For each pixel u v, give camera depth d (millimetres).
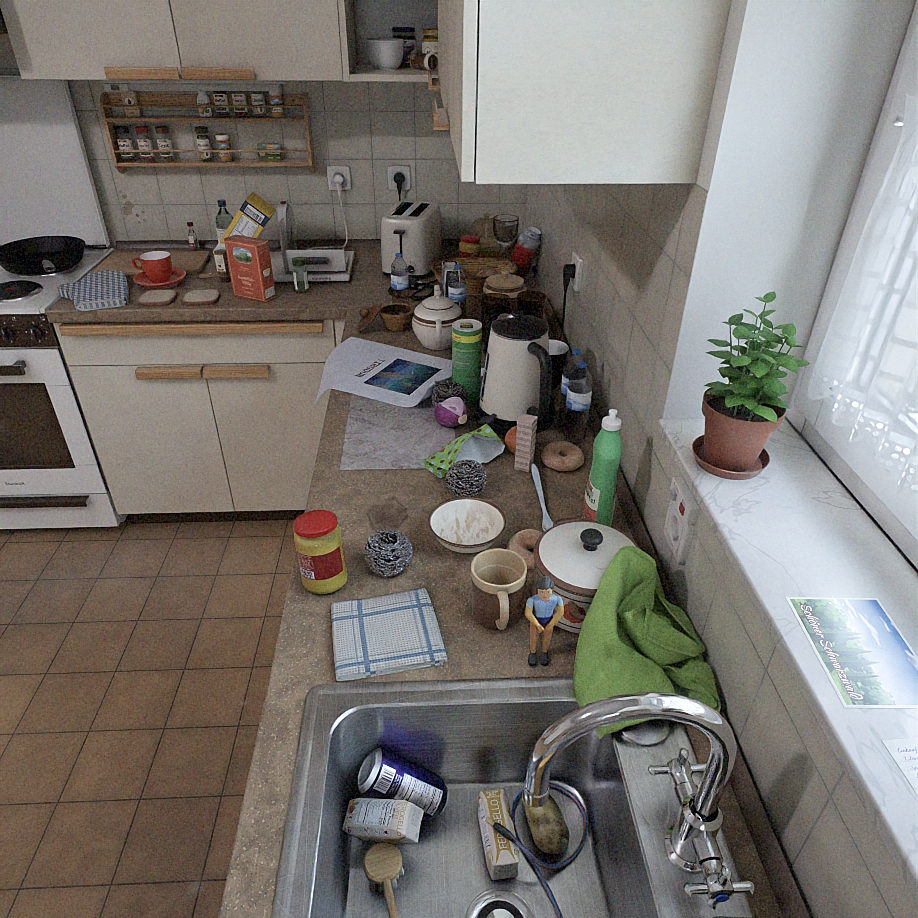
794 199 944
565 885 905
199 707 1953
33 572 2397
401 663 972
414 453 1432
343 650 988
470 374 1575
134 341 2136
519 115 916
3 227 2454
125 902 1537
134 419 2289
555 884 906
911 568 839
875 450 843
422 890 899
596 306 1544
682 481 1038
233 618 2229
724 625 908
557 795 1006
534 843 950
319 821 800
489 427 1437
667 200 1087
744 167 918
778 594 801
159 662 2082
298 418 2316
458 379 1587
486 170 952
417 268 2265
